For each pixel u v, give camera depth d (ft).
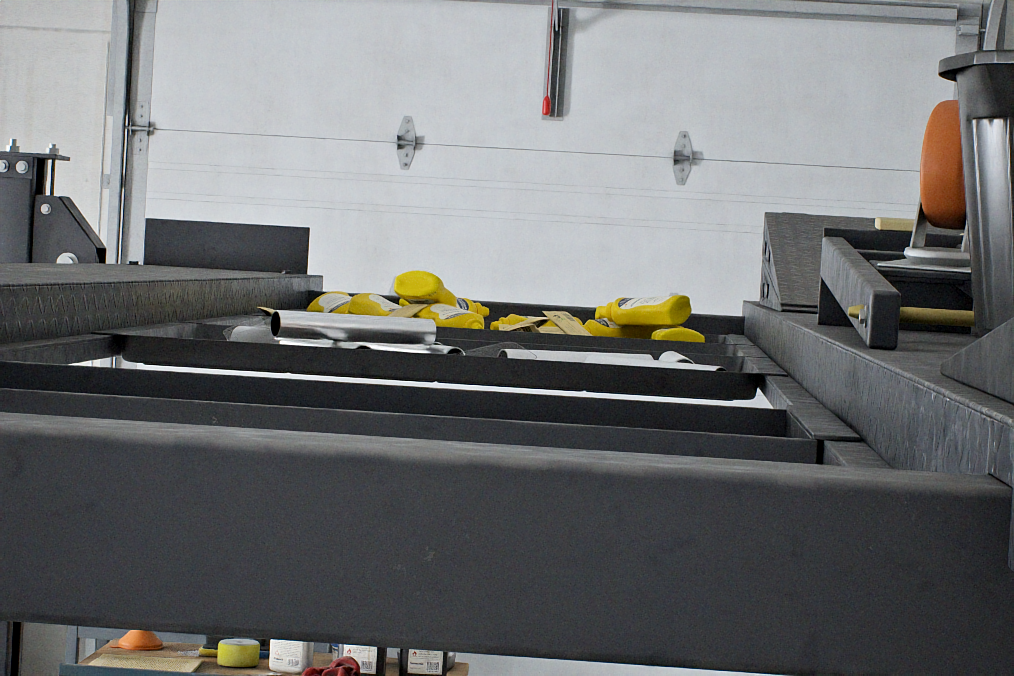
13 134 26.130
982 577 3.977
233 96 25.771
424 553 4.042
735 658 4.010
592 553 4.022
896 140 25.285
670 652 4.018
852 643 3.995
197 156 25.819
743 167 25.408
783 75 25.345
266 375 25.831
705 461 4.181
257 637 4.077
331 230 25.736
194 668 17.906
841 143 25.327
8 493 4.089
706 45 25.392
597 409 8.252
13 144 18.017
